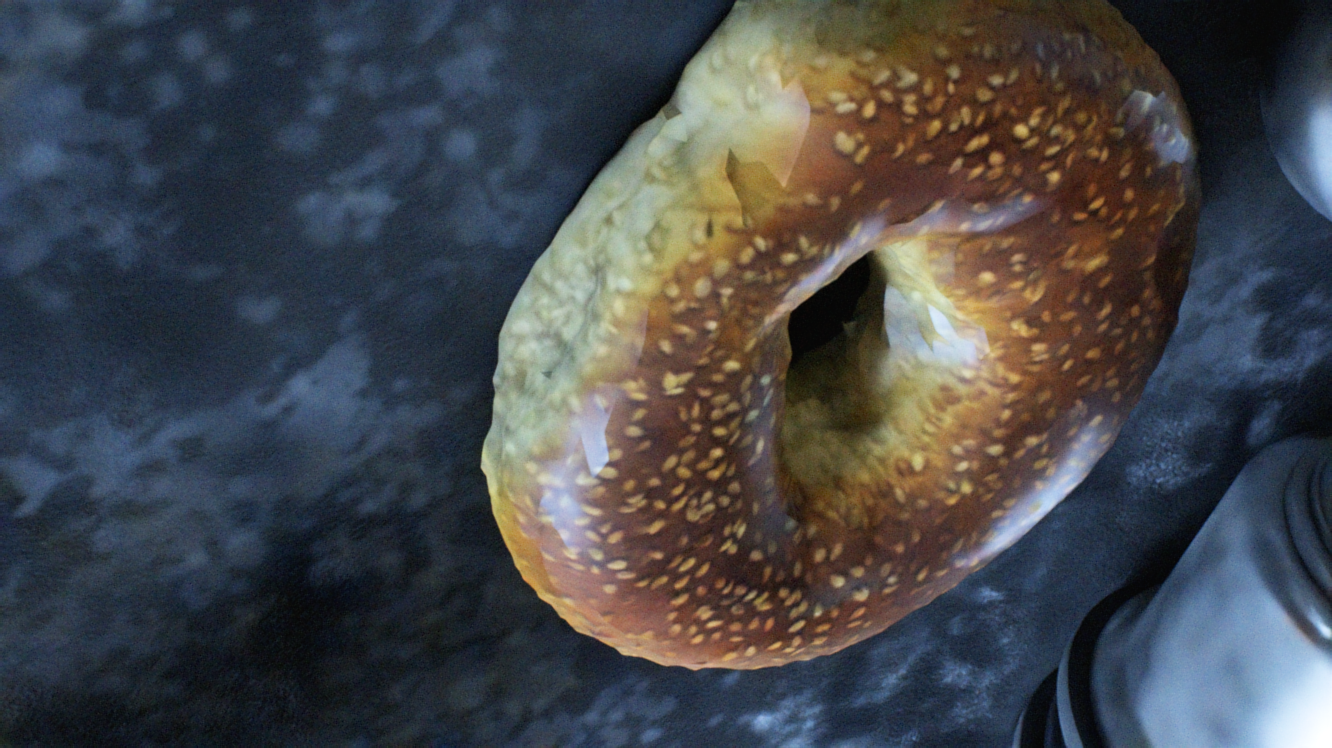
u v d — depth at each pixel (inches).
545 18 10.34
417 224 10.84
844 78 10.39
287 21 9.70
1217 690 14.27
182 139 9.87
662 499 11.29
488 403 11.95
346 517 12.05
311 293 10.83
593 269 10.90
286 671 12.71
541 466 11.19
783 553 12.02
